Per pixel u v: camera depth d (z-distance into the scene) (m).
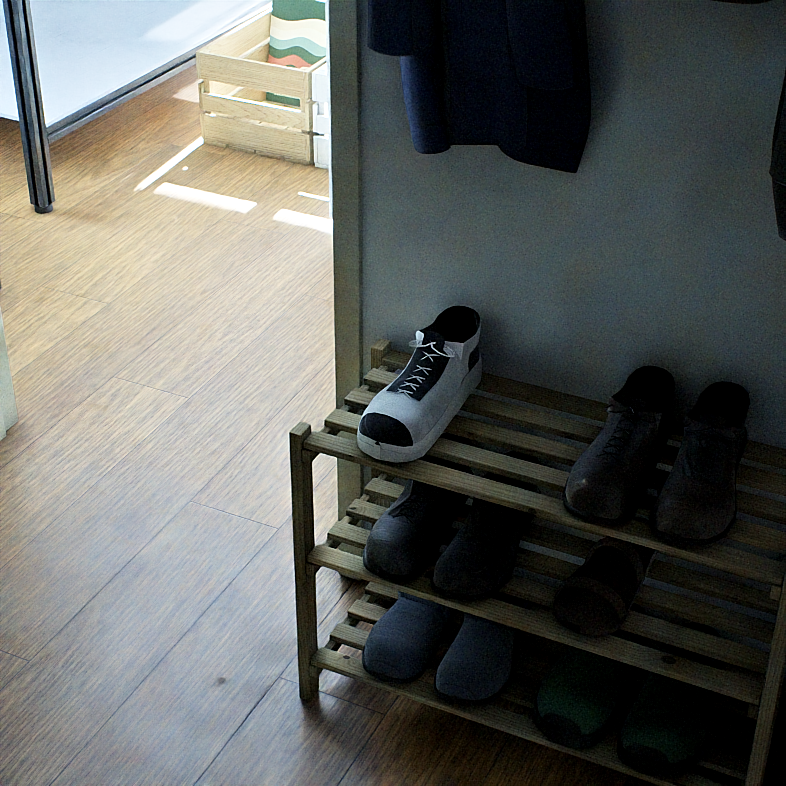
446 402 2.105
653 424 2.000
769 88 1.862
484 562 2.109
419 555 2.148
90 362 3.217
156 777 2.221
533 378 2.241
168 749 2.269
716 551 1.886
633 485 1.941
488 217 2.137
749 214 1.957
